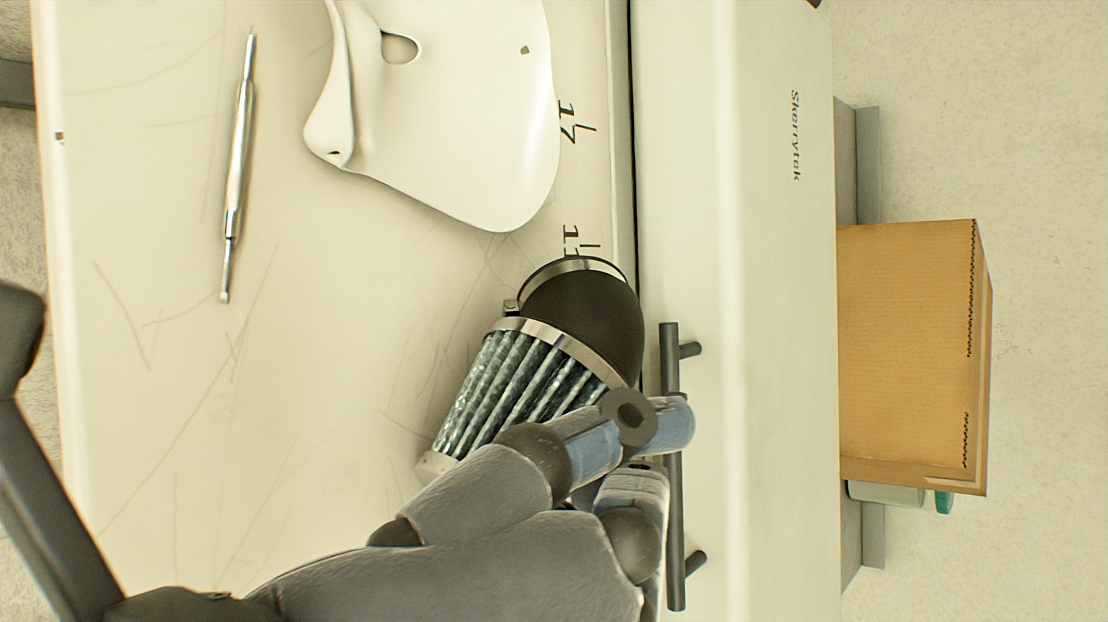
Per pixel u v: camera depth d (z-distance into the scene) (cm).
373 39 30.2
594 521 16.8
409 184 33.7
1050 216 95.9
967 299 73.1
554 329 33.6
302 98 29.8
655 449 20.0
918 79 103.9
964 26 100.1
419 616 13.8
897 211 106.7
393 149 33.3
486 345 35.9
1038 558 99.2
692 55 46.6
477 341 38.6
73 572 11.5
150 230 24.8
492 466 16.8
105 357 23.7
